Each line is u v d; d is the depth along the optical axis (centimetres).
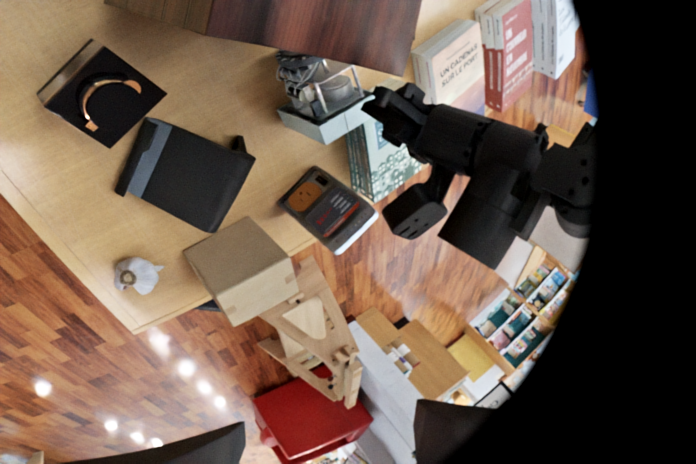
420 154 30.1
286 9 24.3
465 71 51.2
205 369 227.7
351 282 220.0
